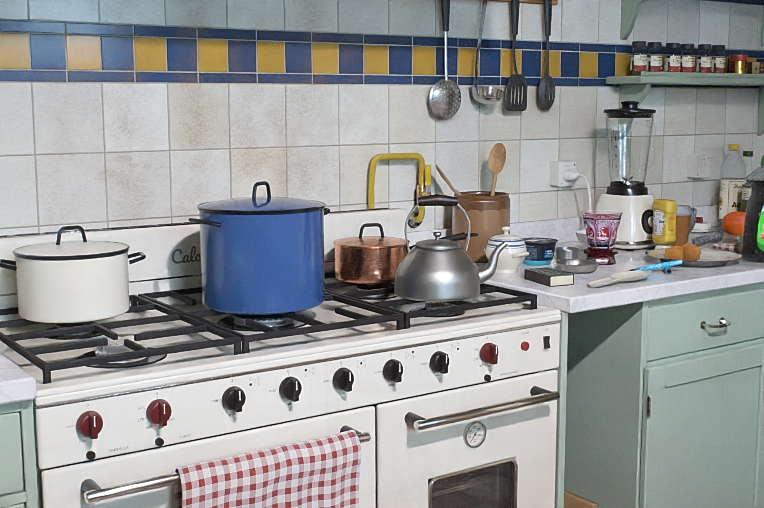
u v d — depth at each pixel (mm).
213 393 1748
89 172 2232
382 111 2640
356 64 2580
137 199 2300
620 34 3085
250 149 2442
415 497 2023
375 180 2653
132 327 2073
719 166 3418
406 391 1980
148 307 2108
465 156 2809
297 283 2015
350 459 1835
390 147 2667
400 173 2694
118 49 2236
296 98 2496
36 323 1984
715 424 2514
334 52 2541
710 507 2541
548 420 2204
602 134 3094
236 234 1980
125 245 2043
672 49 3109
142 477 1692
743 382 2557
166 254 2258
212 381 1744
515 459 2166
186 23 2316
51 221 2198
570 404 2554
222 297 2012
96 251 1947
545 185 2987
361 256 2327
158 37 2286
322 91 2534
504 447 2141
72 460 1622
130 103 2265
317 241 2052
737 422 2563
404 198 2711
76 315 1927
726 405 2529
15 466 1573
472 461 2096
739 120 3449
